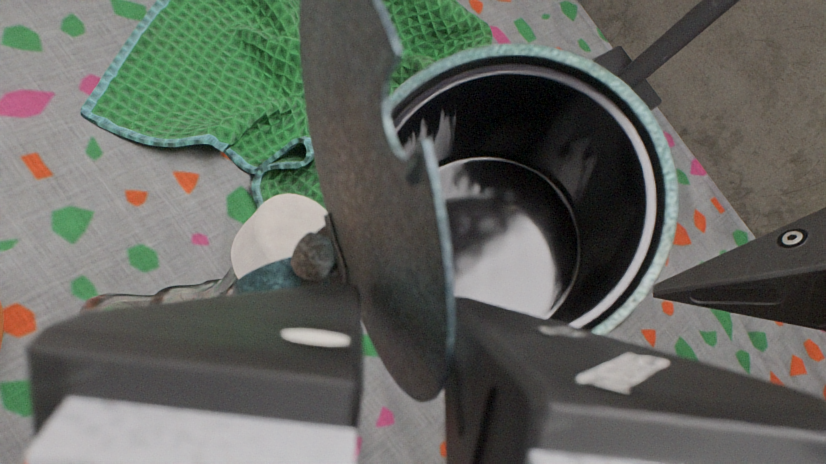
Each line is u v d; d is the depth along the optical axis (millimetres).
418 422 409
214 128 385
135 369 55
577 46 600
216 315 72
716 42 1756
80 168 375
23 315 338
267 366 55
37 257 350
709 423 53
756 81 1739
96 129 386
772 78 1713
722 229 598
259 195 407
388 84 77
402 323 96
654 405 54
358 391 55
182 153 404
